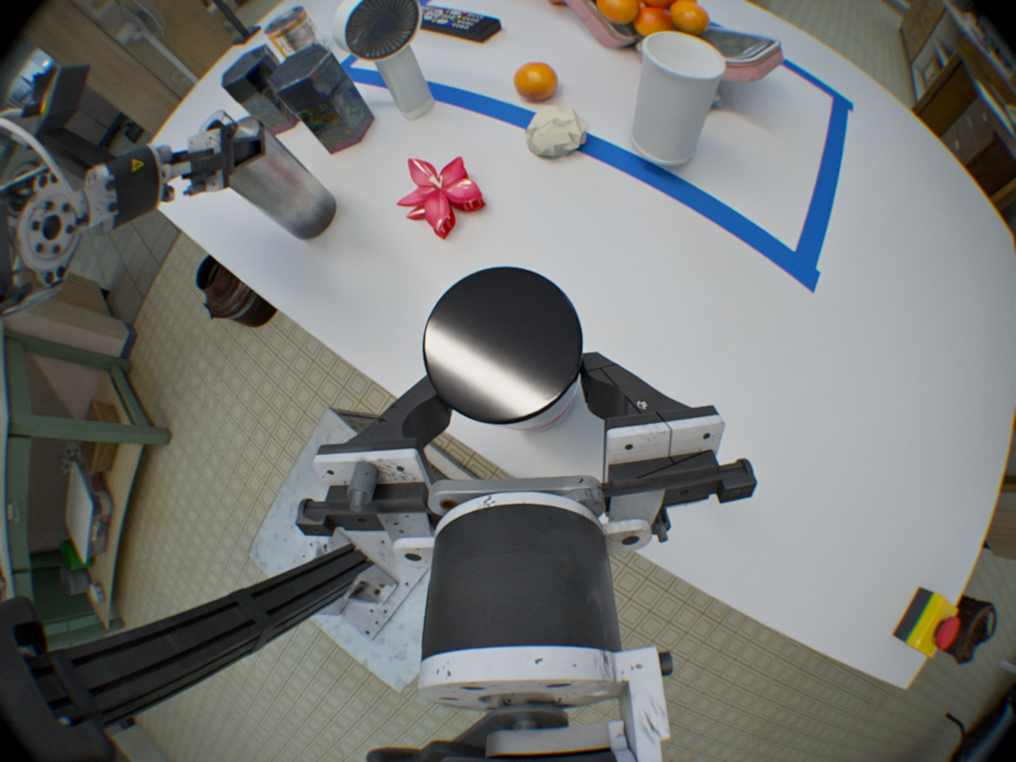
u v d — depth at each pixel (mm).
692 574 313
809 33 1182
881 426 298
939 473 273
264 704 1150
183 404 1352
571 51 397
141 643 210
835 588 285
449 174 357
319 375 1262
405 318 377
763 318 331
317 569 556
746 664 955
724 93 363
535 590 89
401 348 374
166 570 1288
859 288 317
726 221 346
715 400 330
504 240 373
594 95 383
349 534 689
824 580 289
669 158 322
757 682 935
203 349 1364
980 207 278
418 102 388
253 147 248
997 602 643
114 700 126
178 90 1298
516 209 376
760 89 358
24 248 91
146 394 1405
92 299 1338
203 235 442
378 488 145
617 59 387
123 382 1294
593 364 190
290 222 358
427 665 84
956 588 237
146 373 1420
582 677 73
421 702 1082
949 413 278
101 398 1266
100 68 754
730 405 327
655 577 1048
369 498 133
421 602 666
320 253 402
